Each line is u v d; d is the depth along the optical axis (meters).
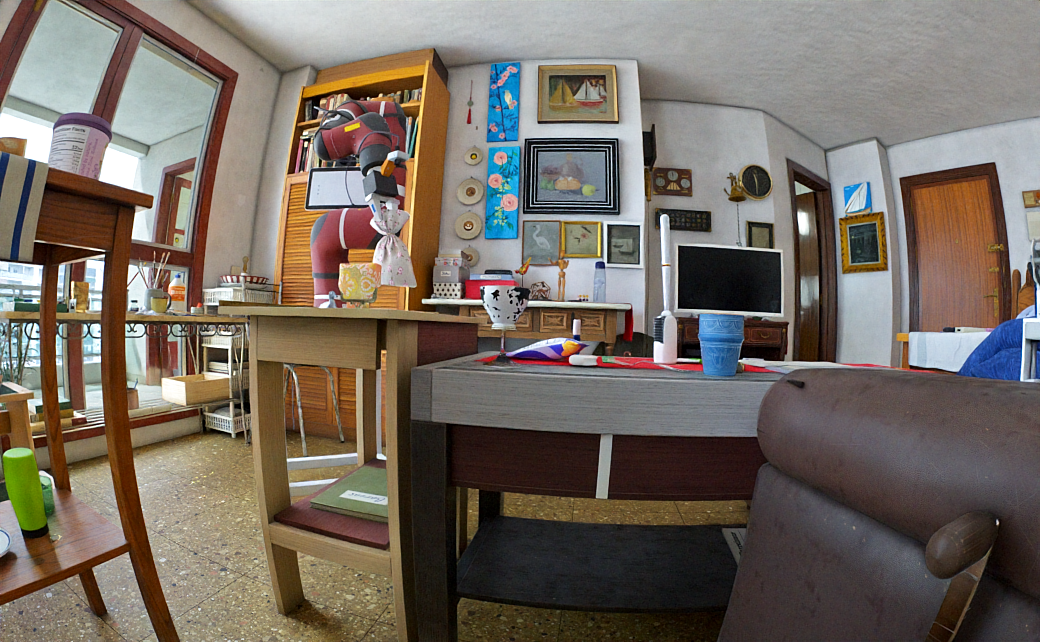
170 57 1.591
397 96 2.360
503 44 2.339
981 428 0.159
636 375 0.668
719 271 2.447
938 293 2.378
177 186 3.258
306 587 0.882
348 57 2.399
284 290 2.344
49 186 0.303
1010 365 0.436
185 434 1.944
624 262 2.424
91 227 0.391
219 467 1.585
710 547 0.898
